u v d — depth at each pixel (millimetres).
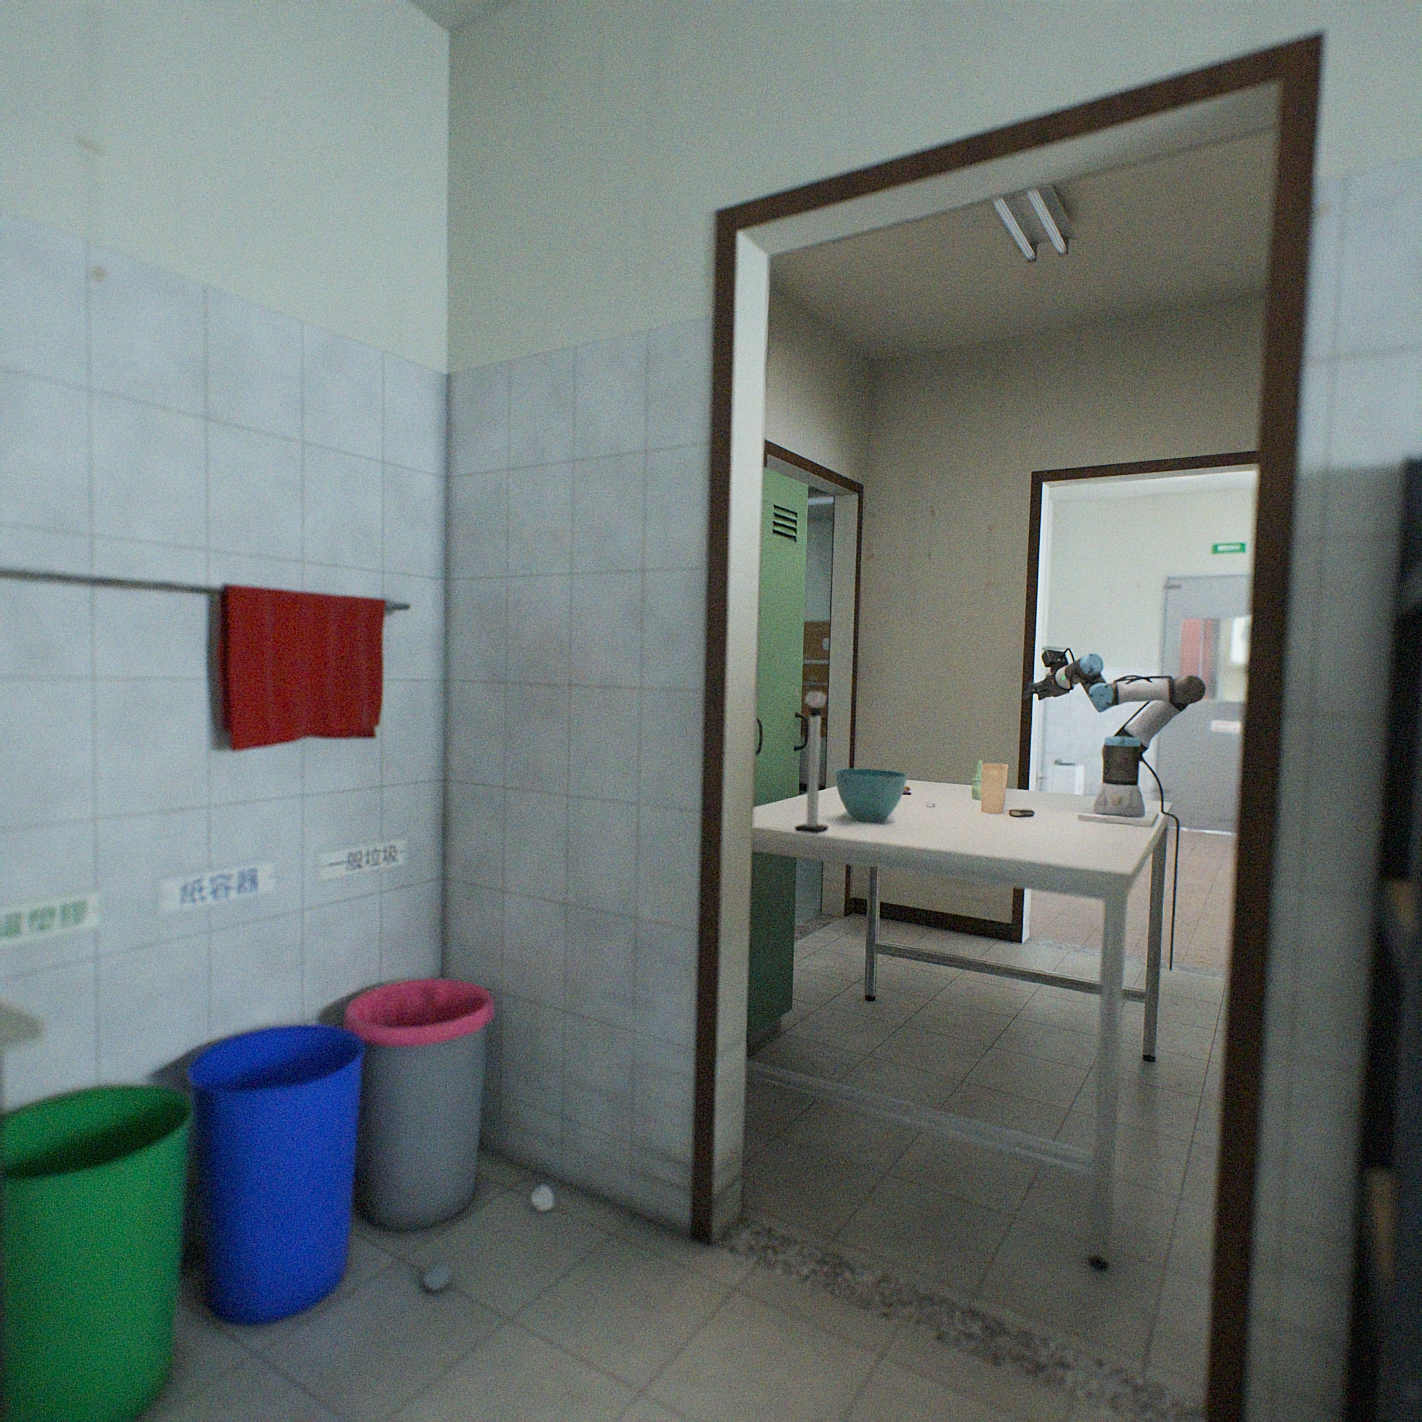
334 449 1979
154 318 1660
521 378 2094
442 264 2200
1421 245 1221
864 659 4449
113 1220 1360
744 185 1766
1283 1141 1339
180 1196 1483
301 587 1930
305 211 1897
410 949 2221
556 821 2081
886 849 2027
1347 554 1275
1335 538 1281
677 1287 1756
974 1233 1950
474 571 2196
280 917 1927
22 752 1521
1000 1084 2663
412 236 2123
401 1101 1876
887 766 4403
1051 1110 2512
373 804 2109
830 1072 2713
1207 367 3629
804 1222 1972
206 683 1771
